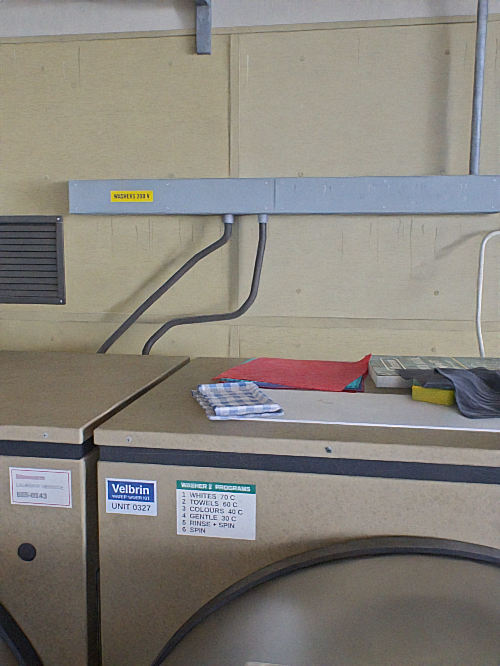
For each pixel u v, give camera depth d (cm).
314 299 189.0
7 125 196.5
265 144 185.3
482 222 179.0
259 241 183.9
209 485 80.3
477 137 170.4
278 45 181.2
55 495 83.8
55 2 189.8
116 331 193.0
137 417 87.3
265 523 79.9
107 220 195.6
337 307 188.3
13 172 198.2
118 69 189.0
